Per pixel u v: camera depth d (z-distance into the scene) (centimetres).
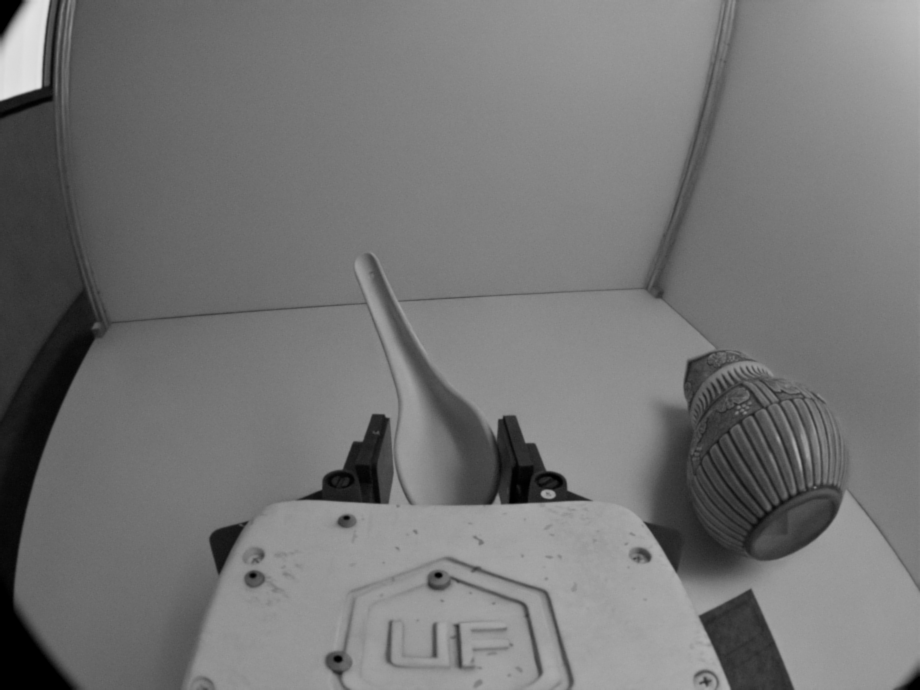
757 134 48.3
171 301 44.0
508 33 41.1
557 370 50.8
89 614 12.1
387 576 6.3
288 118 38.4
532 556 7.1
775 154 46.1
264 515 7.5
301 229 46.8
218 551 7.9
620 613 5.6
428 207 51.7
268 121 37.6
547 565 6.9
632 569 6.7
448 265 57.9
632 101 52.0
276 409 37.4
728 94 51.5
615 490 36.0
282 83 35.8
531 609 5.7
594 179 57.9
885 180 29.8
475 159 50.0
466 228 55.5
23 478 59.6
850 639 17.5
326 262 50.7
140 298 41.4
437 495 15.5
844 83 31.5
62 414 25.9
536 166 53.6
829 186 38.5
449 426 17.9
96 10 18.0
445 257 57.0
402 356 19.3
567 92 48.3
